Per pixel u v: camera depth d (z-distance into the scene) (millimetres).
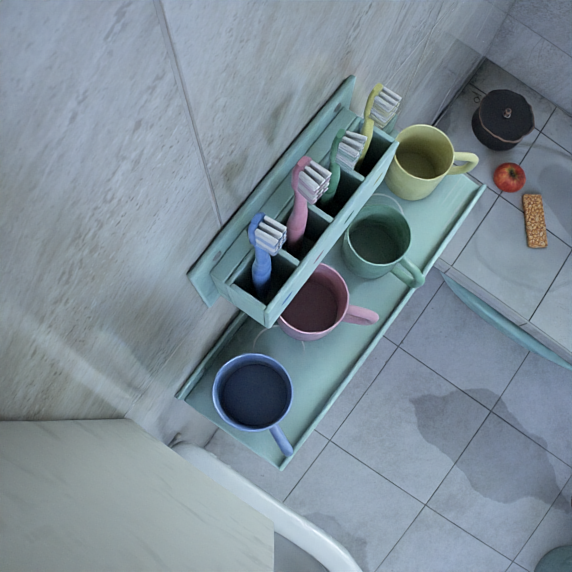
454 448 1711
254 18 233
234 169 343
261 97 303
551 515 1676
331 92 415
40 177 178
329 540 885
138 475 349
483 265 1345
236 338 715
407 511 1677
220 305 570
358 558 1650
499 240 1356
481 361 1757
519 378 1750
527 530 1668
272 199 427
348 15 331
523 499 1685
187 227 337
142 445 443
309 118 410
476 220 1363
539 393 1742
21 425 277
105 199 228
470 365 1755
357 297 726
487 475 1697
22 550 161
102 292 287
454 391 1740
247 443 694
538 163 1393
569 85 1337
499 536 1664
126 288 313
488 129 1323
